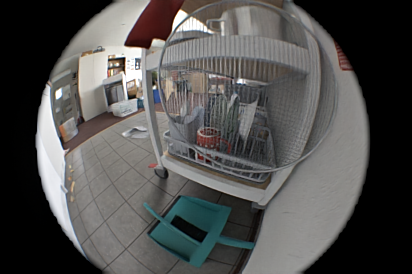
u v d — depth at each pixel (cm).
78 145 68.5
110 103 194.5
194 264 13.1
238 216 32.2
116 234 19.0
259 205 26.9
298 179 15.7
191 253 19.8
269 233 15.4
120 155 61.6
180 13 110.0
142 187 42.6
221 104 46.9
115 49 179.4
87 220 16.1
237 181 31.4
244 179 30.6
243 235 24.9
